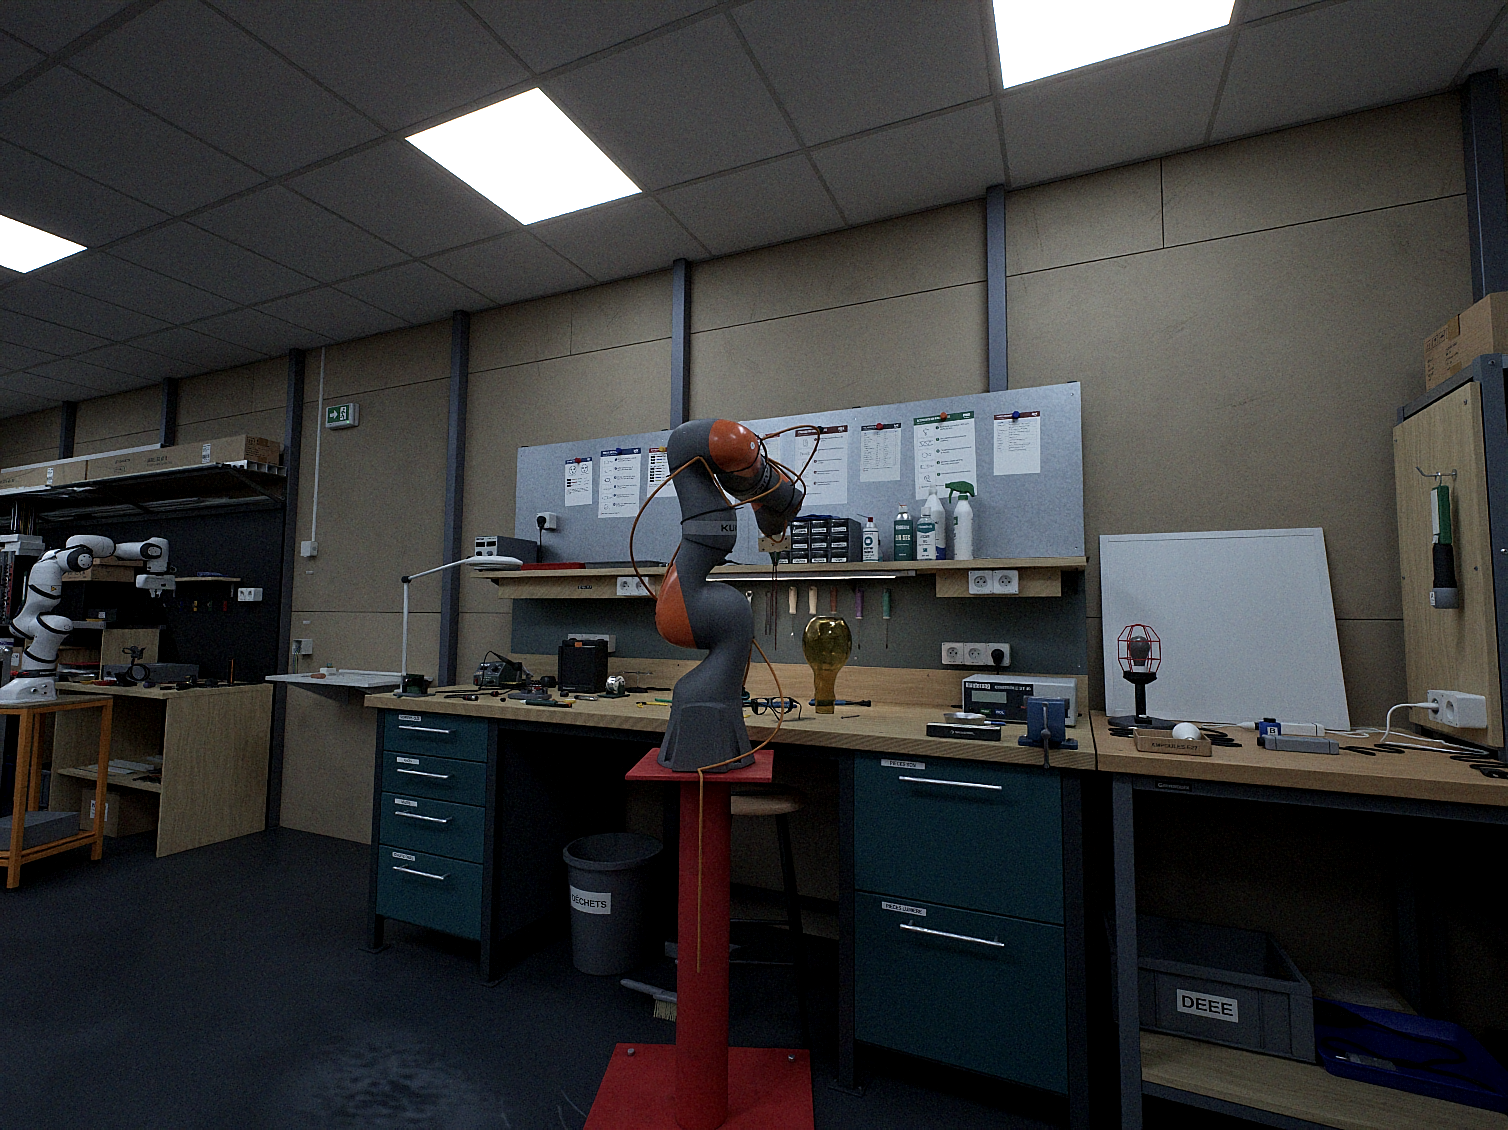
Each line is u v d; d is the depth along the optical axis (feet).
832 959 8.106
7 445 18.479
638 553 9.799
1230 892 7.002
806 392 9.250
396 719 8.311
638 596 9.004
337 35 6.201
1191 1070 5.037
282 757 13.059
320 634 12.887
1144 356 7.643
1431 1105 4.701
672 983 7.546
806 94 6.842
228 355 13.935
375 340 12.820
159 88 6.851
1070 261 8.020
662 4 5.853
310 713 12.850
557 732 7.354
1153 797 7.327
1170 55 6.337
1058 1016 5.255
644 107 7.037
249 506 13.531
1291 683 6.573
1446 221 6.672
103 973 7.668
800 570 7.887
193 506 14.345
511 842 7.843
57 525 16.511
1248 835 6.973
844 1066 5.880
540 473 10.622
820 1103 5.706
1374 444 6.778
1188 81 6.641
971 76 6.601
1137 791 7.390
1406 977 6.074
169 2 5.884
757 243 9.574
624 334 10.529
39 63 6.545
